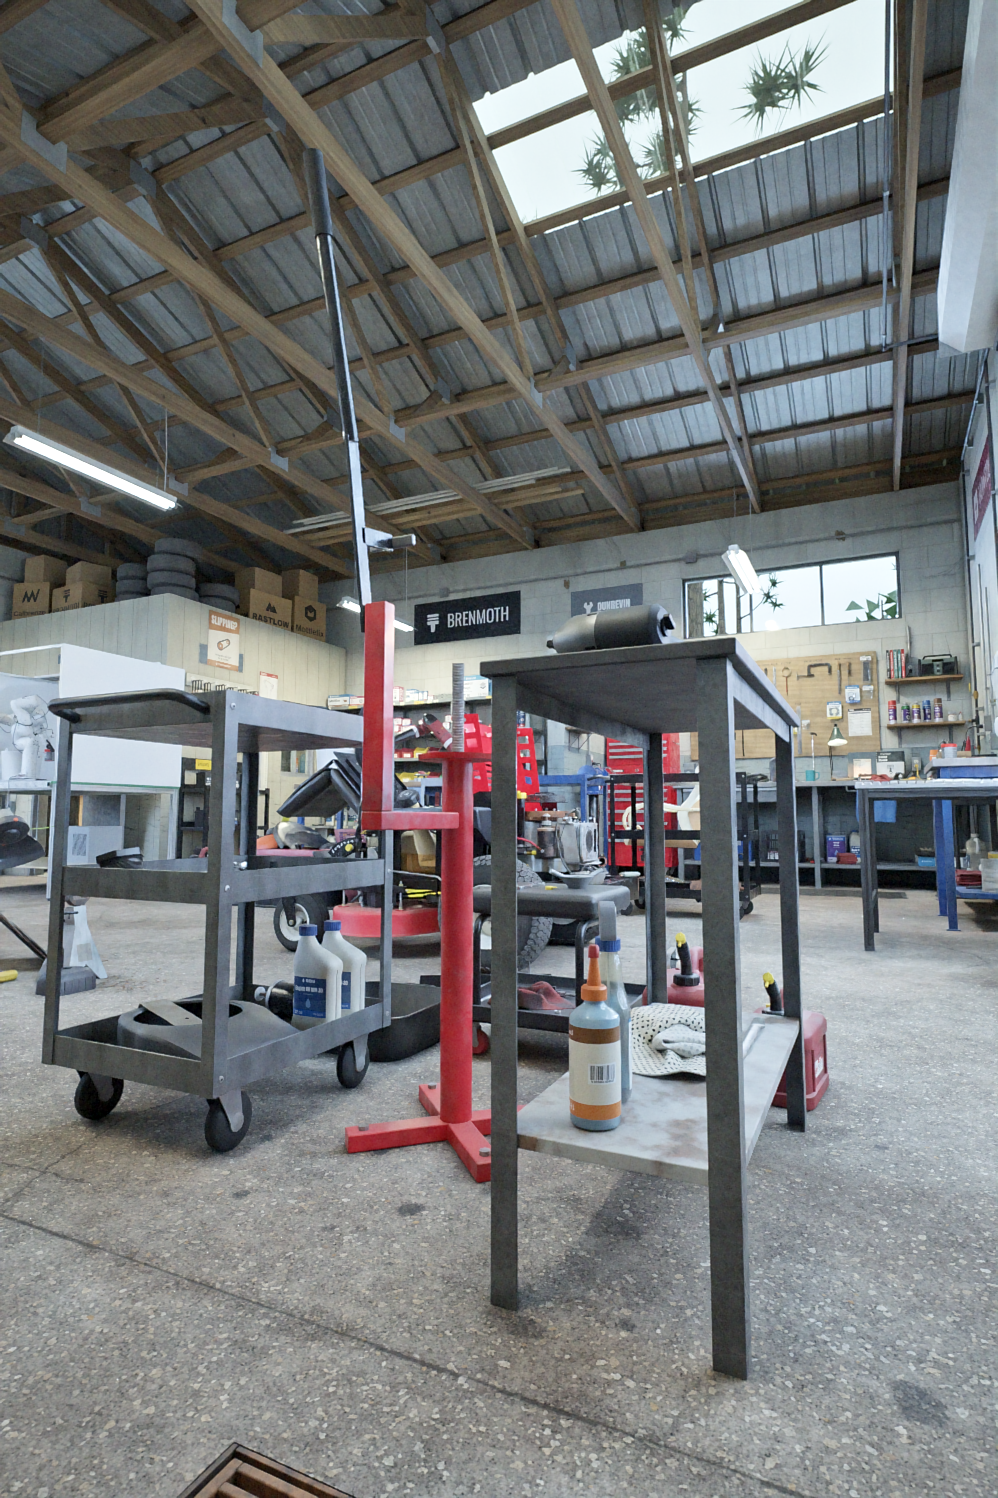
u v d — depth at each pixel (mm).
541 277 6017
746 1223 848
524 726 8283
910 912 4916
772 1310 930
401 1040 1879
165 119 4328
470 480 8374
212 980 1310
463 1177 1274
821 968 3064
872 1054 1943
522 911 1914
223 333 7004
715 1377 818
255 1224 1125
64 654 5688
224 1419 760
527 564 8866
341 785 3581
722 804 873
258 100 5018
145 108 5161
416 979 2846
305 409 7765
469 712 9016
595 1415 766
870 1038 2085
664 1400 785
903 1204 1186
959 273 3767
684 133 4994
